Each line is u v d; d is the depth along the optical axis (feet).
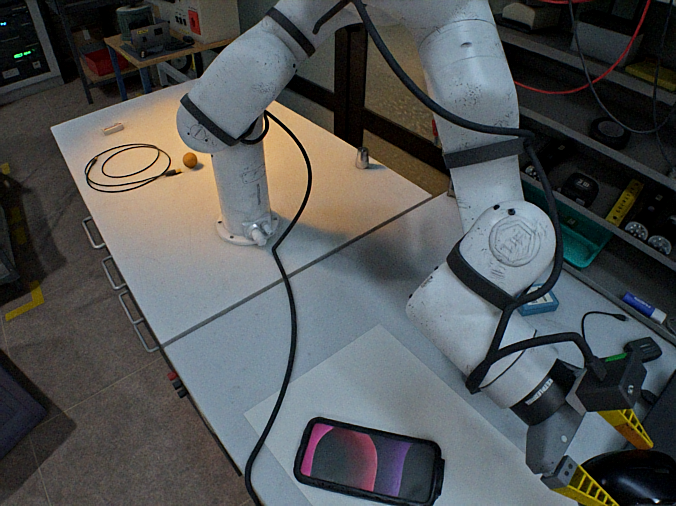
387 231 2.748
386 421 1.823
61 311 5.149
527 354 1.113
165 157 3.405
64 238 6.194
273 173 3.217
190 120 1.866
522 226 1.074
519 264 1.084
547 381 1.103
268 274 2.463
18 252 5.948
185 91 4.425
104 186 3.110
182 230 2.734
